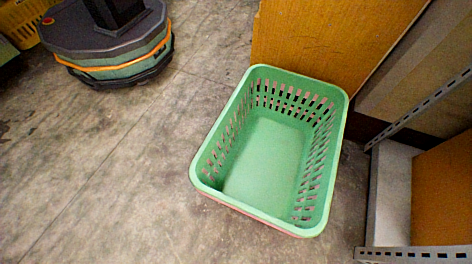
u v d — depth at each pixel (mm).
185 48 1172
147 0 959
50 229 664
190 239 655
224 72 1070
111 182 749
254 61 825
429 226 536
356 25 571
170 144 837
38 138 842
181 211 700
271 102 804
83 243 644
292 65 767
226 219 689
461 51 467
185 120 902
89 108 930
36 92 976
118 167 780
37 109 922
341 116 582
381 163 700
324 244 653
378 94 641
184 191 736
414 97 604
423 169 640
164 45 953
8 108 923
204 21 1326
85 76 895
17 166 776
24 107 927
